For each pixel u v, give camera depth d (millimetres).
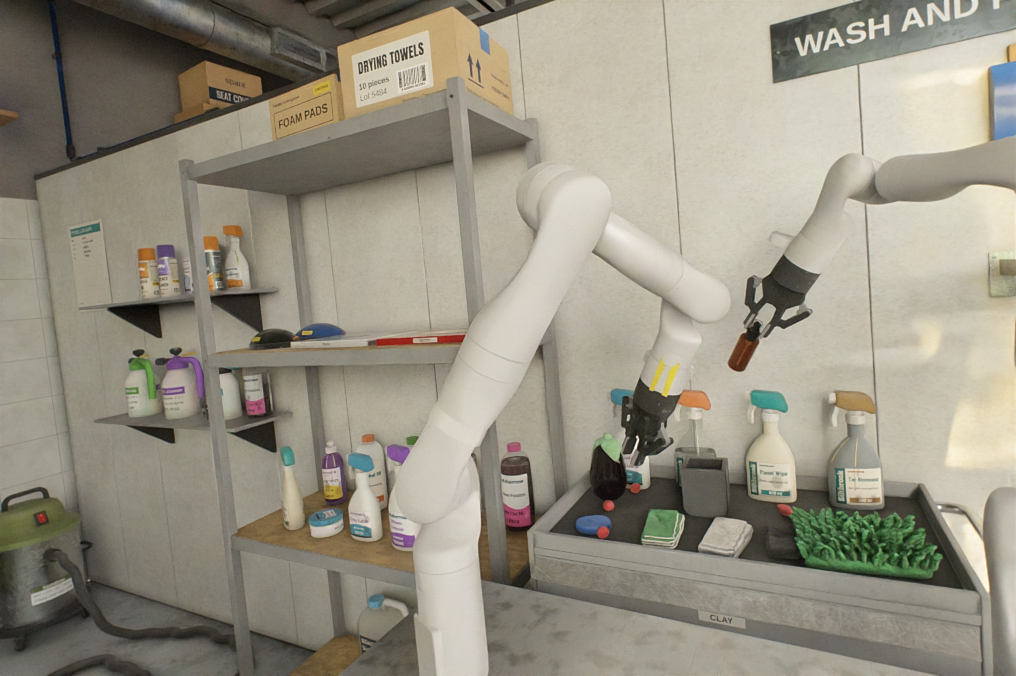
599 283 1464
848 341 1215
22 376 2676
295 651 2127
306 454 2038
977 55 1073
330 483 1800
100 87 3048
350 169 1629
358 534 1520
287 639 2182
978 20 1065
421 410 1775
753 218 1280
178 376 2115
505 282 1593
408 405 1797
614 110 1405
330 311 1919
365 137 1324
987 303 1100
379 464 1728
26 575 2292
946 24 1087
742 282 1303
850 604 829
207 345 1607
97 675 2086
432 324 1725
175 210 2266
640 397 922
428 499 712
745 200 1285
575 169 635
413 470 718
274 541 1570
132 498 2611
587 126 1441
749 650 779
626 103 1390
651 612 974
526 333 661
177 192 2249
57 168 2648
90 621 2471
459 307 1673
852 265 1199
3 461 2596
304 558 1495
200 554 2400
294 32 3943
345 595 2010
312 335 1734
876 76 1150
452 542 750
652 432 936
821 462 1261
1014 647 456
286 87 1914
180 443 2394
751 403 1193
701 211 1331
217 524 2325
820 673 724
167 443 2439
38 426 2721
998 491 485
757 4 1238
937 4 1091
